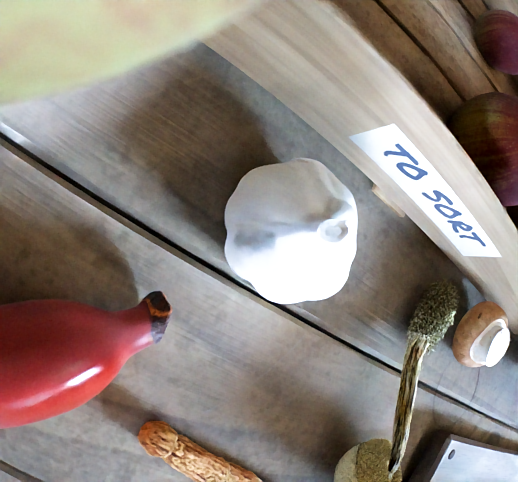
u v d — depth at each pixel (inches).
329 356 8.18
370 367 8.76
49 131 5.53
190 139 6.70
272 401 7.55
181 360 6.69
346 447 8.54
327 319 8.11
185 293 6.73
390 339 9.02
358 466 7.43
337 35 4.84
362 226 8.51
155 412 6.45
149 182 6.39
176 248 7.30
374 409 8.90
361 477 7.23
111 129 6.04
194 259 7.50
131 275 6.28
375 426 8.96
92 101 5.85
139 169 6.30
